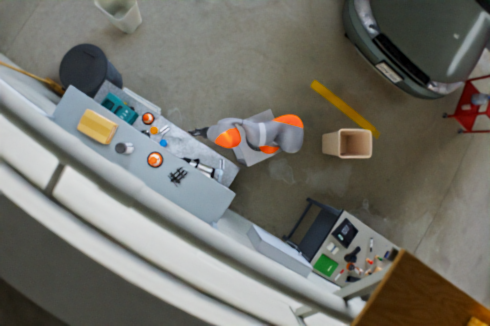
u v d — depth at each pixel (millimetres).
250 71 3213
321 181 3454
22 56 2703
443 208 3856
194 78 3108
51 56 2780
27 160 917
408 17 2631
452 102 3773
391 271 784
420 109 3663
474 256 4090
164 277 855
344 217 2537
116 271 710
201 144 2290
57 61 2800
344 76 3422
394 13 2626
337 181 3493
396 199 3675
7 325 2825
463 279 4080
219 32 3118
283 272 941
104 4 2570
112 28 2893
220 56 3141
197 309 786
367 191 3581
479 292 4212
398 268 787
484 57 3879
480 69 3868
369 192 3588
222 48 3138
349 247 2569
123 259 793
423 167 3730
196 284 950
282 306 1234
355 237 2573
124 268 746
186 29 3049
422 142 3700
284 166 3358
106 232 877
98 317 706
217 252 879
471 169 3927
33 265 664
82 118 1550
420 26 2654
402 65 2836
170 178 1768
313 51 3331
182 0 3012
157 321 738
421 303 819
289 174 3376
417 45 2706
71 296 689
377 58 2916
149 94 3031
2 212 638
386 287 784
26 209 655
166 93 3065
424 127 3693
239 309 956
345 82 3430
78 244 695
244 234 2359
